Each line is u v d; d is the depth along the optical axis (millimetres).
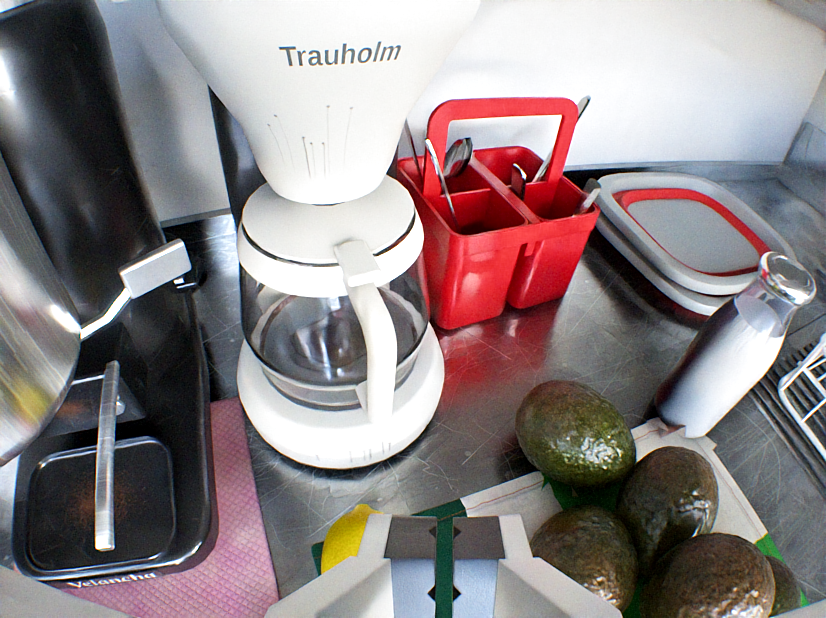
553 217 438
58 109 161
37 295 130
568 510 249
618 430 271
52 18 140
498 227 395
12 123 143
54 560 195
